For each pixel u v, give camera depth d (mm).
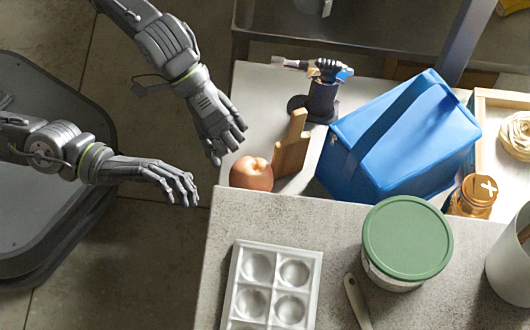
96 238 2245
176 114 2423
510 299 1267
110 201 2228
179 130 2402
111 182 1369
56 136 1378
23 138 1397
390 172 1503
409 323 1254
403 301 1268
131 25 1462
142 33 1438
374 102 1561
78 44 2501
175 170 1369
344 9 1970
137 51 2505
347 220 1318
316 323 1244
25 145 1390
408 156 1520
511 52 1949
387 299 1267
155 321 2160
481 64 1941
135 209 2289
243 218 1307
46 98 2128
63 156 1378
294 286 1253
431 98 1573
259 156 1698
